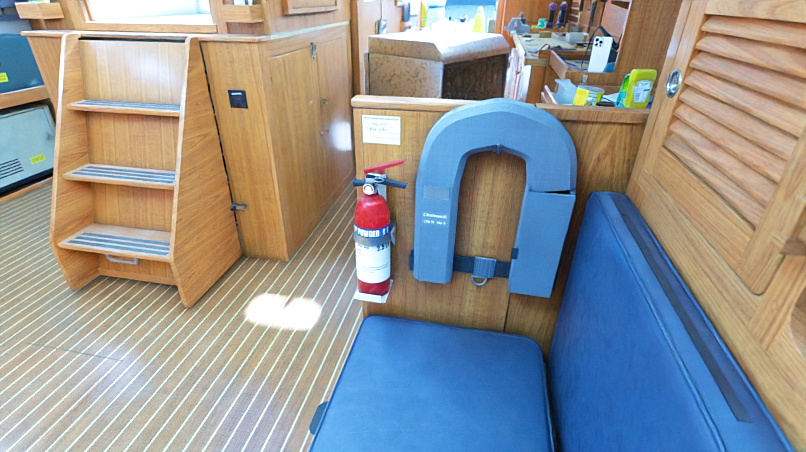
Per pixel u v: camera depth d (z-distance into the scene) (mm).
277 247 2103
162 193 1844
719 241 526
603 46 1755
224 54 1686
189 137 1681
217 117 1827
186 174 1686
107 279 1995
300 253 2201
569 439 789
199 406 1384
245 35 1685
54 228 1765
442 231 953
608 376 632
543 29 3629
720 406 401
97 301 1852
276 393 1430
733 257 495
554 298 1046
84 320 1745
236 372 1508
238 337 1662
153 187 1699
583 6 3420
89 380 1475
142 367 1527
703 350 462
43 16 1775
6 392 1430
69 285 1873
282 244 2088
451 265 1008
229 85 1745
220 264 1982
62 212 1792
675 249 635
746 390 419
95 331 1688
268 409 1375
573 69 1910
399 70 2475
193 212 1752
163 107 1714
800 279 391
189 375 1496
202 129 1754
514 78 3512
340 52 2561
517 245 938
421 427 849
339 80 2594
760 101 490
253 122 1803
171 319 1752
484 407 892
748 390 421
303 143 2163
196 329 1701
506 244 997
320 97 2324
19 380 1474
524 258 942
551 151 812
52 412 1362
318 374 1502
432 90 2367
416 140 921
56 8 1824
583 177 889
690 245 593
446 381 948
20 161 2840
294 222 2154
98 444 1266
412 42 2359
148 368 1523
